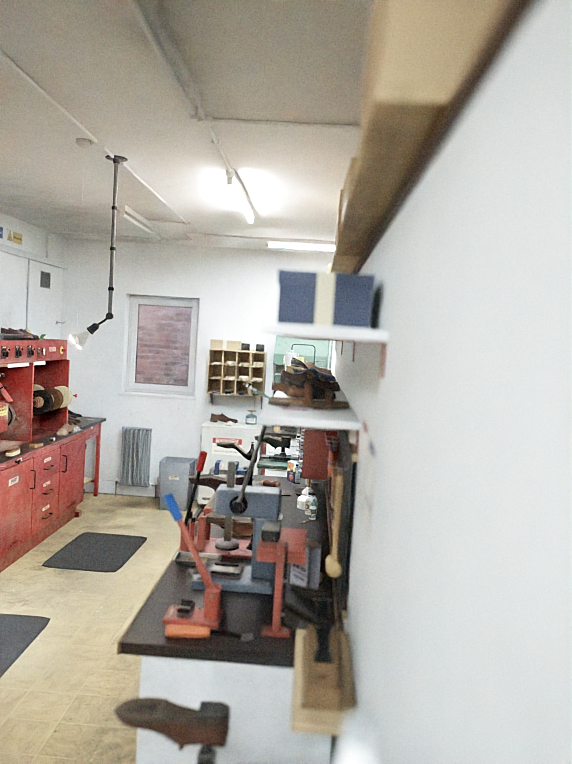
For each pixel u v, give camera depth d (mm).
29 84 2507
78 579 4657
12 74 2416
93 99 2629
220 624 2121
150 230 5740
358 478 1858
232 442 3971
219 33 1981
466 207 693
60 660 3524
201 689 1983
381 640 1143
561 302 407
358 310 1513
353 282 1504
